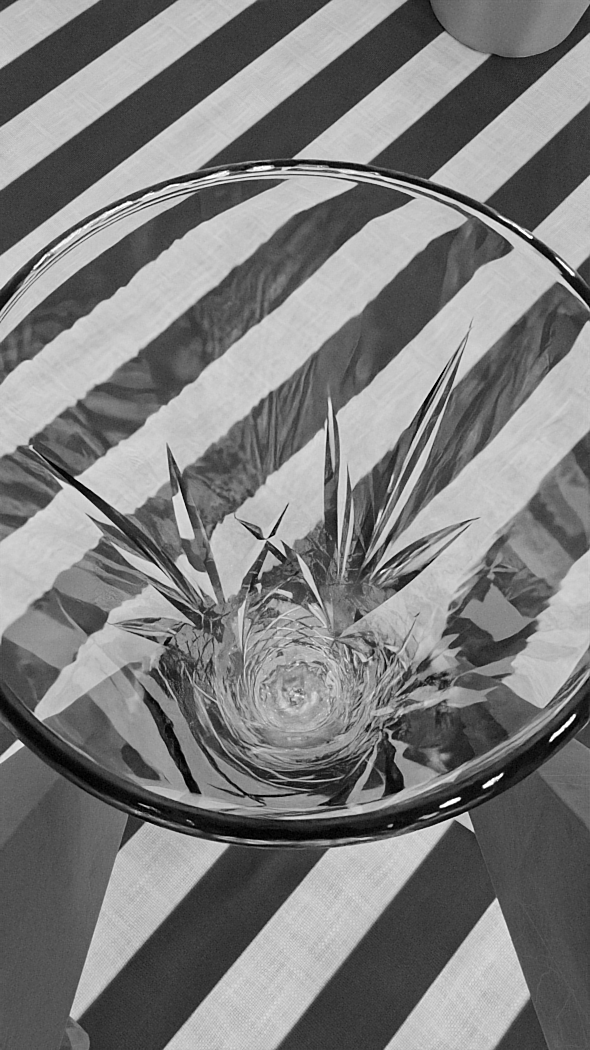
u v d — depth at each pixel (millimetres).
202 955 264
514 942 101
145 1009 258
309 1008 261
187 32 392
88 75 380
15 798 87
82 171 362
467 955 268
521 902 98
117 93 378
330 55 393
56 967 93
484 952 269
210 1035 257
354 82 388
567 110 390
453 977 266
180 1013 258
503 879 103
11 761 95
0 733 283
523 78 395
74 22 390
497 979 267
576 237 366
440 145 379
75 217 354
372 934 269
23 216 353
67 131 369
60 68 380
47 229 351
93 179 361
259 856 274
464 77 393
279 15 399
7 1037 81
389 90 388
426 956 268
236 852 274
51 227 352
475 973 267
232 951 265
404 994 264
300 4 402
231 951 265
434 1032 261
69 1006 97
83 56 384
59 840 92
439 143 379
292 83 386
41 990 89
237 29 395
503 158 378
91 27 390
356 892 273
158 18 394
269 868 273
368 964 266
